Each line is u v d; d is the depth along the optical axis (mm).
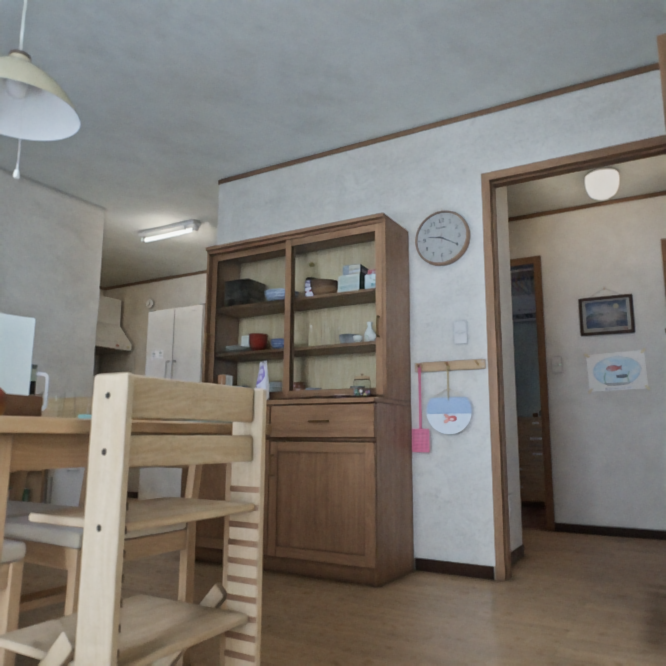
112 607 1074
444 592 2788
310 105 3409
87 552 1122
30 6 2631
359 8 2633
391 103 3384
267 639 2134
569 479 4618
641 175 4299
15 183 4321
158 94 3307
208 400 1364
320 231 3495
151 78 3159
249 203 4245
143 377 1206
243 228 4239
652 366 4447
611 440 4512
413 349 3453
